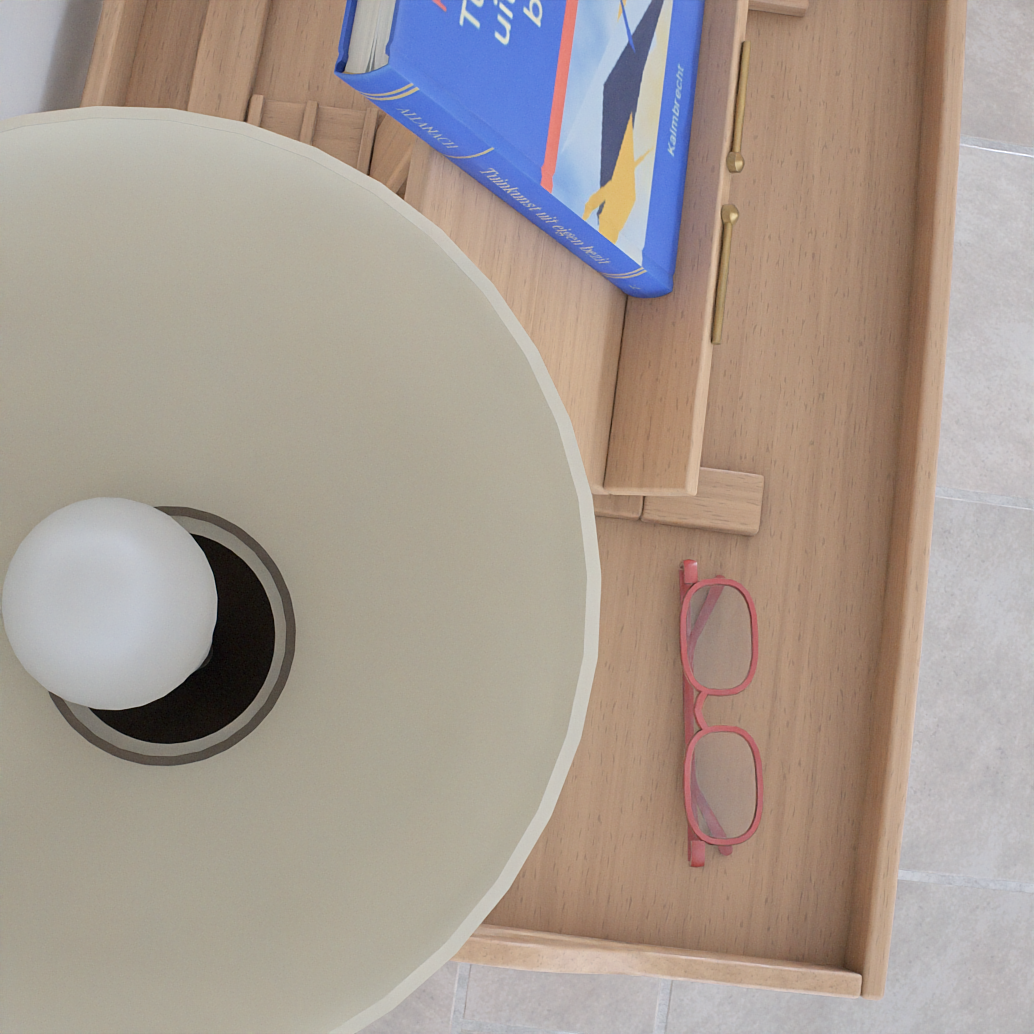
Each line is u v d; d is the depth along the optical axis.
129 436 0.411
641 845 0.758
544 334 0.702
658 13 0.739
